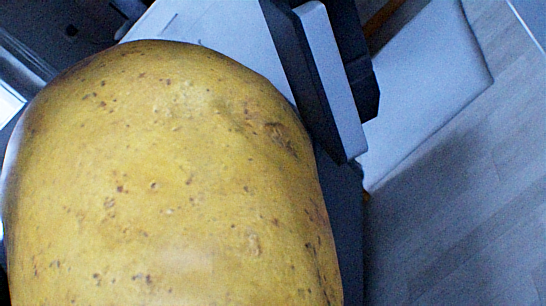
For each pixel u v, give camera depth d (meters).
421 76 3.031
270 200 0.142
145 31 3.612
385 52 3.656
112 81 0.155
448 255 1.970
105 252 0.133
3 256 2.167
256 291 0.131
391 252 2.228
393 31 3.816
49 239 0.141
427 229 2.152
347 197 2.356
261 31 3.558
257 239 0.135
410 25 3.634
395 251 2.213
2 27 3.477
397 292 2.046
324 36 0.143
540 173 1.891
